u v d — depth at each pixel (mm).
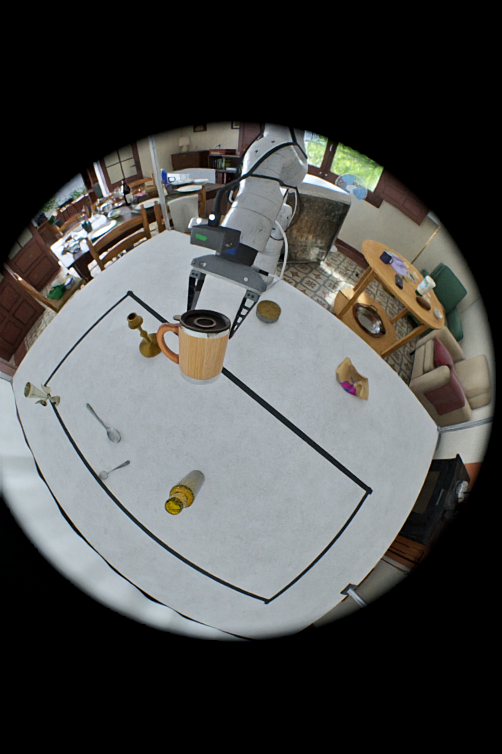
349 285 1722
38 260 1314
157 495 440
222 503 445
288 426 520
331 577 345
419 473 464
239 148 1257
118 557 346
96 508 401
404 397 565
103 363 555
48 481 398
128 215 876
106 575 276
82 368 545
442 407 911
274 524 428
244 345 594
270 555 391
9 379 480
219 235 147
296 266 1741
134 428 497
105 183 1270
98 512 397
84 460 448
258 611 296
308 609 286
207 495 451
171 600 300
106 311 625
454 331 1078
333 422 528
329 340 619
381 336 1370
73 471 430
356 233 1717
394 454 494
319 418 531
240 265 232
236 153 1420
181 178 1294
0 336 961
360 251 1909
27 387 361
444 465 536
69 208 2277
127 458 467
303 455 495
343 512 435
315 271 1741
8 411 404
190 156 1457
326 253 1636
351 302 1179
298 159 120
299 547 399
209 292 660
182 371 316
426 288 672
